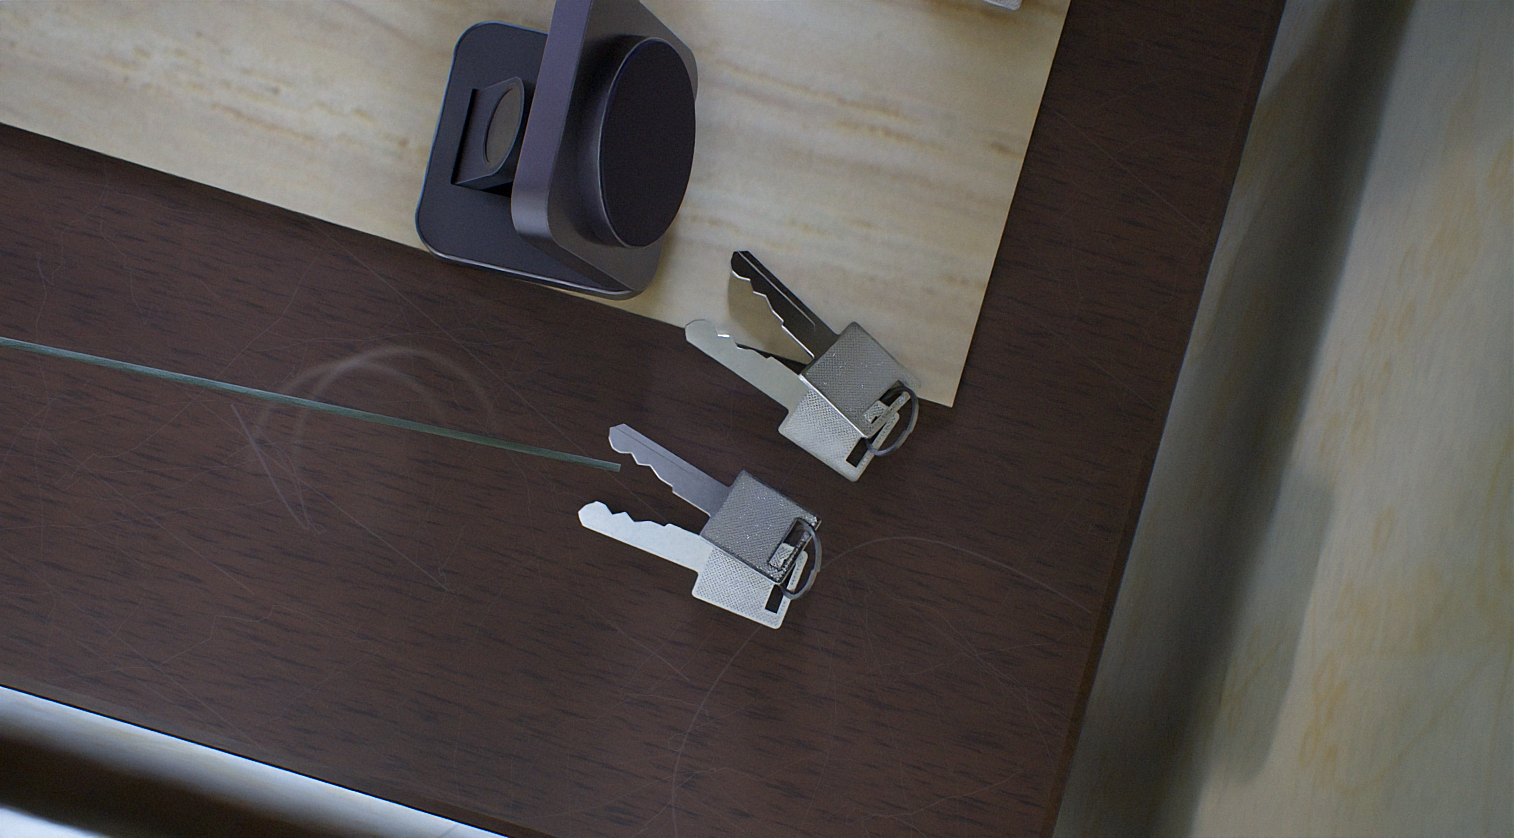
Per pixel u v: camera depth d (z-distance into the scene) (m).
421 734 0.584
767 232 0.597
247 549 0.590
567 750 0.584
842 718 0.585
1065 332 0.597
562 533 0.591
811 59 0.603
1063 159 0.603
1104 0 0.608
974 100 0.602
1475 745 0.403
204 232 0.600
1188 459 0.749
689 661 0.587
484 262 0.585
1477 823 0.391
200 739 0.586
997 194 0.599
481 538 0.590
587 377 0.596
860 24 0.604
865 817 0.582
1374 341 0.555
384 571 0.589
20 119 0.601
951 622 0.588
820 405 0.589
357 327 0.597
